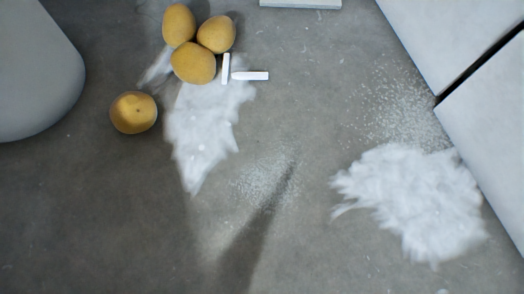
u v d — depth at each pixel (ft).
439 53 2.124
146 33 2.358
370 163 2.014
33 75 1.726
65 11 2.409
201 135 2.042
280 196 1.911
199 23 2.416
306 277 1.738
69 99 2.029
